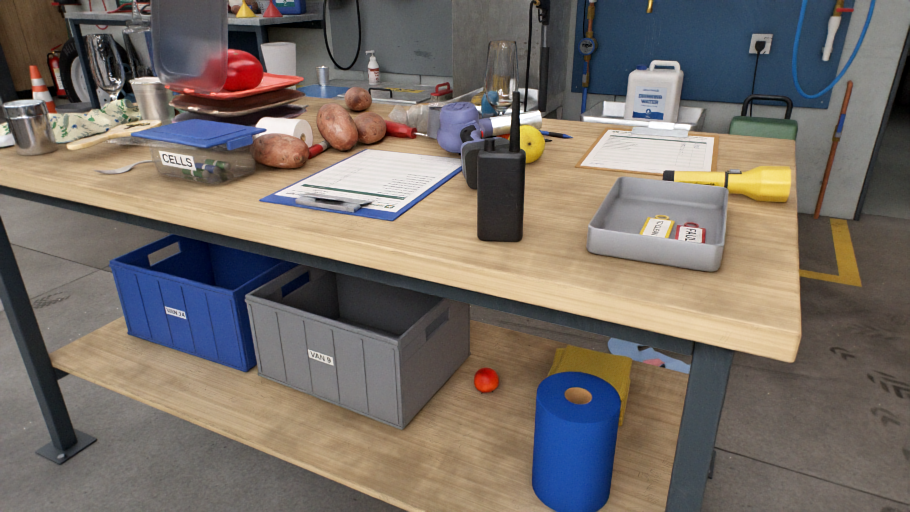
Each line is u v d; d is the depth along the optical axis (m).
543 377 1.399
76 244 2.787
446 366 1.359
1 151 1.192
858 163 2.861
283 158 1.040
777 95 2.741
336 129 1.143
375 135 1.195
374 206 0.875
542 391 1.033
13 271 1.369
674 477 0.745
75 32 4.124
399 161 1.088
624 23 3.073
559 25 3.059
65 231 2.933
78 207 1.111
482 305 0.779
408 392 1.220
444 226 0.813
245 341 1.395
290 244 0.825
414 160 1.093
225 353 1.426
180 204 0.904
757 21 2.816
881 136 2.772
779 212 0.846
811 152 2.930
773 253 0.723
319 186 0.962
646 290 0.642
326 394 1.310
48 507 1.402
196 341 1.459
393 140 1.247
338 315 1.626
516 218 0.744
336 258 0.796
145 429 1.637
